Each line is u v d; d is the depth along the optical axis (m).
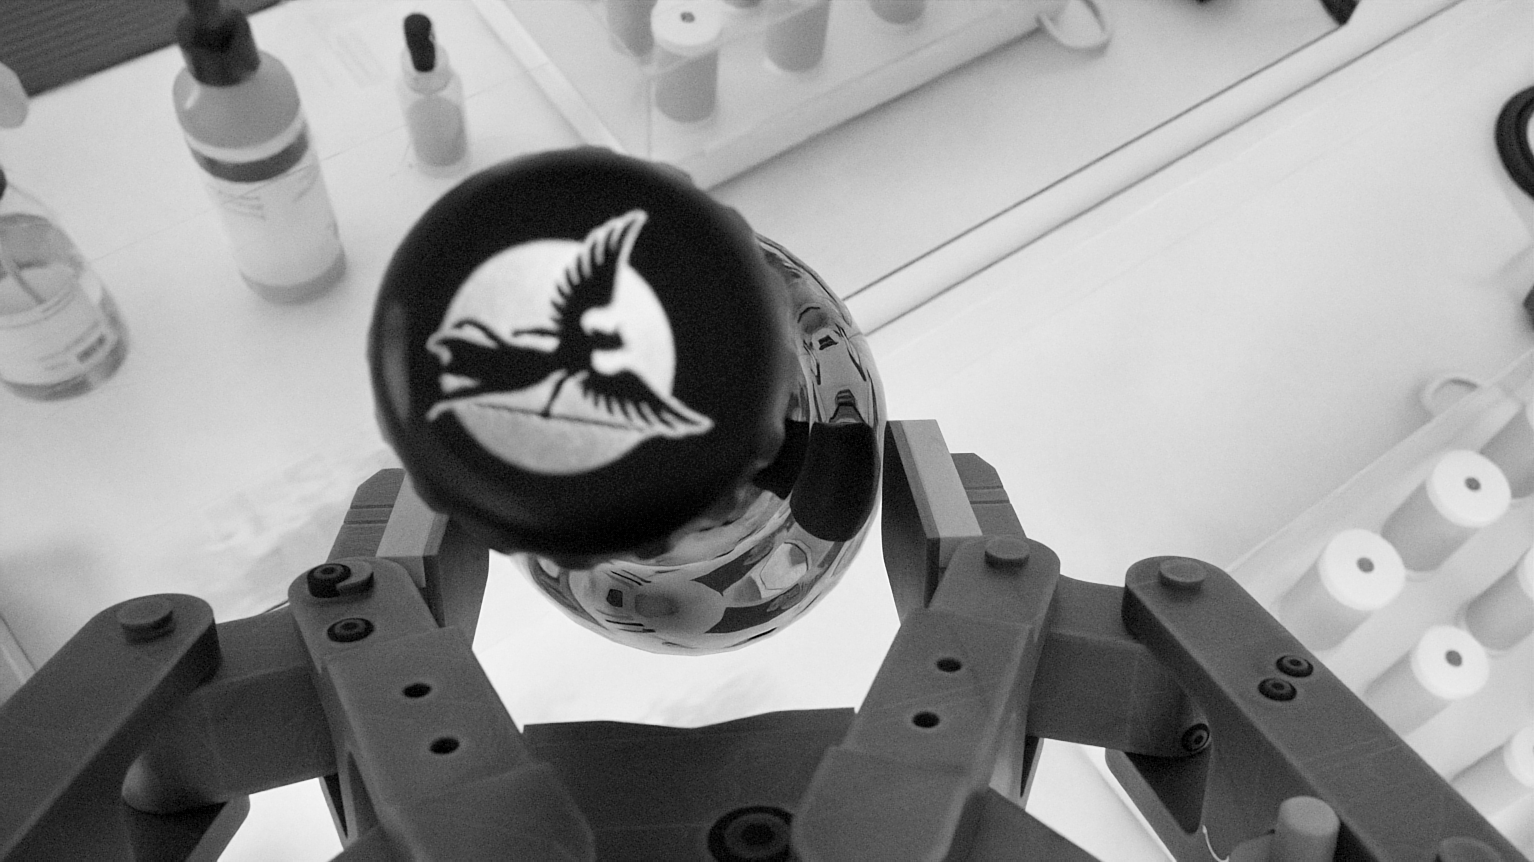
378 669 0.132
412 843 0.107
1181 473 0.739
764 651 0.663
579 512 0.101
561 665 0.648
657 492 0.101
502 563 0.603
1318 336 0.792
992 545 0.163
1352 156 0.860
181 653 0.142
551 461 0.101
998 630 0.140
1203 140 0.764
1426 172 0.861
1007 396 0.748
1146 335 0.778
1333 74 0.805
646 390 0.101
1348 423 0.767
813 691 0.657
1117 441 0.743
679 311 0.101
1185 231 0.807
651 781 0.128
